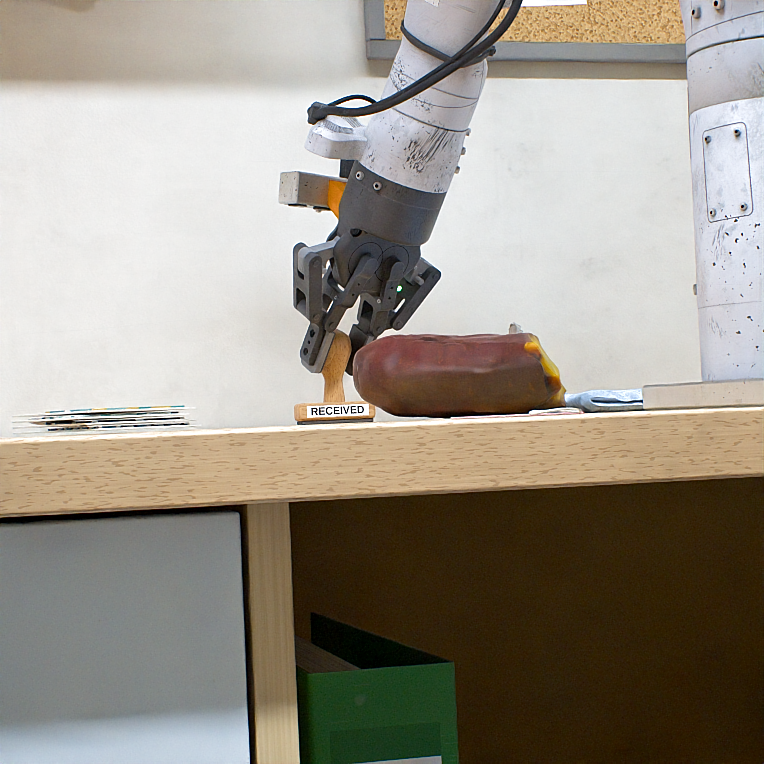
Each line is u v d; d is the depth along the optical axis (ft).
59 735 2.359
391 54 4.989
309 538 4.865
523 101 5.136
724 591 5.170
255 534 2.433
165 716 2.395
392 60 5.041
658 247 5.229
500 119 5.117
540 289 5.132
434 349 3.967
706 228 3.021
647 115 5.232
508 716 4.993
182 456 2.322
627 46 5.170
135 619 2.388
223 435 2.336
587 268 5.170
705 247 3.027
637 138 5.222
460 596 4.969
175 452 2.320
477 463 2.423
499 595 4.997
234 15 4.930
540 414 3.323
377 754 2.956
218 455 2.334
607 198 5.193
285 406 4.933
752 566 5.195
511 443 2.436
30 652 2.352
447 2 4.198
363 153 4.421
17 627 2.349
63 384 4.781
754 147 2.943
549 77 5.159
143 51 4.863
